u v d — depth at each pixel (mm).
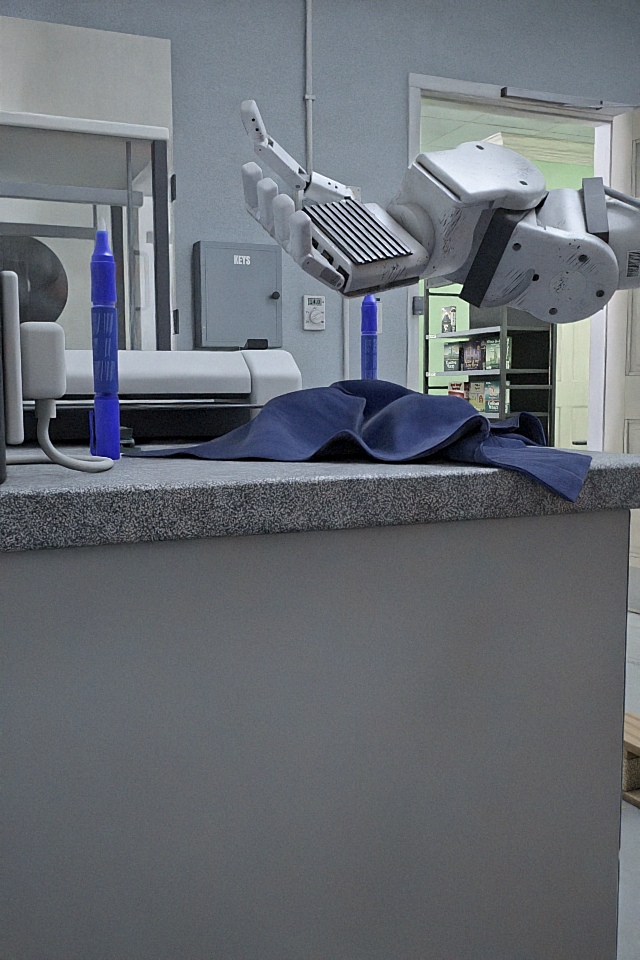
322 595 498
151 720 468
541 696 561
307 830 508
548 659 561
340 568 501
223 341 3122
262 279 3155
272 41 3181
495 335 6057
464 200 686
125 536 444
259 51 3167
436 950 549
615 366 3804
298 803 504
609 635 577
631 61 3765
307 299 3296
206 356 853
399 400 636
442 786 540
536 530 548
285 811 502
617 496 557
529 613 552
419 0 3379
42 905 455
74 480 465
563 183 6665
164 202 1418
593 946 596
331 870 516
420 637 524
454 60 3456
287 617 491
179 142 3091
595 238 722
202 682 476
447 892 548
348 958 526
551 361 5581
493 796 554
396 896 534
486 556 536
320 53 3252
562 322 769
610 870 596
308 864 510
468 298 762
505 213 715
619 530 573
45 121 1341
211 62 3107
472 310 6391
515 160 746
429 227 707
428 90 3426
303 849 508
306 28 3205
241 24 3134
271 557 485
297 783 503
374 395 678
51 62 2769
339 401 650
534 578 551
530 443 685
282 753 498
